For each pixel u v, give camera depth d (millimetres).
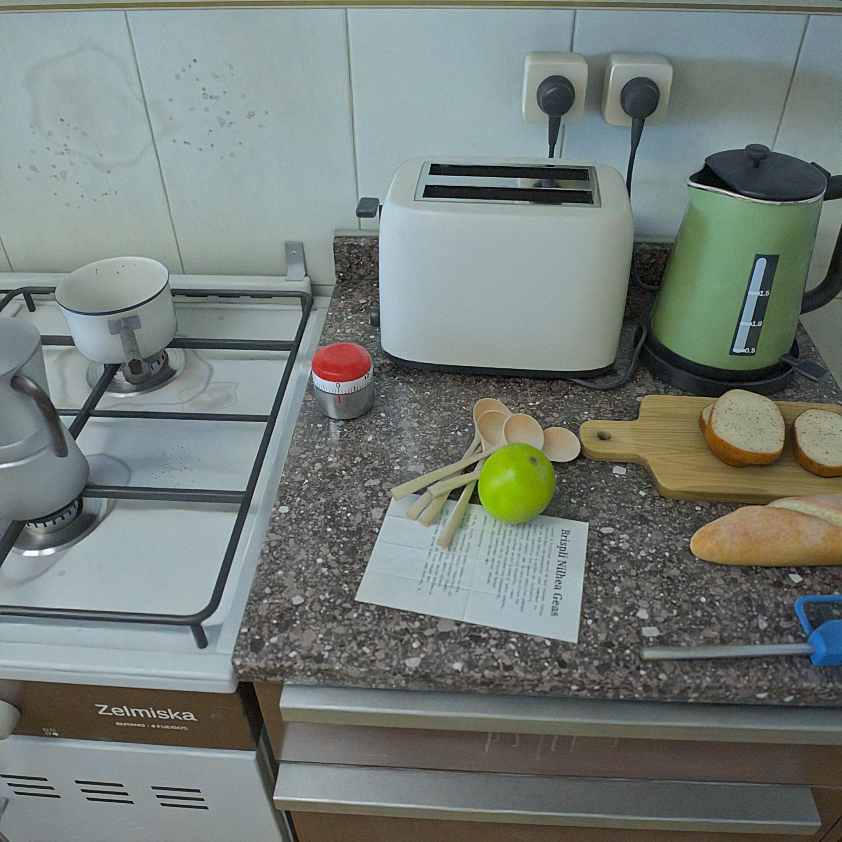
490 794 696
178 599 670
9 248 1037
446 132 902
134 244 1023
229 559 657
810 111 859
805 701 562
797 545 614
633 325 918
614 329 798
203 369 933
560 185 770
